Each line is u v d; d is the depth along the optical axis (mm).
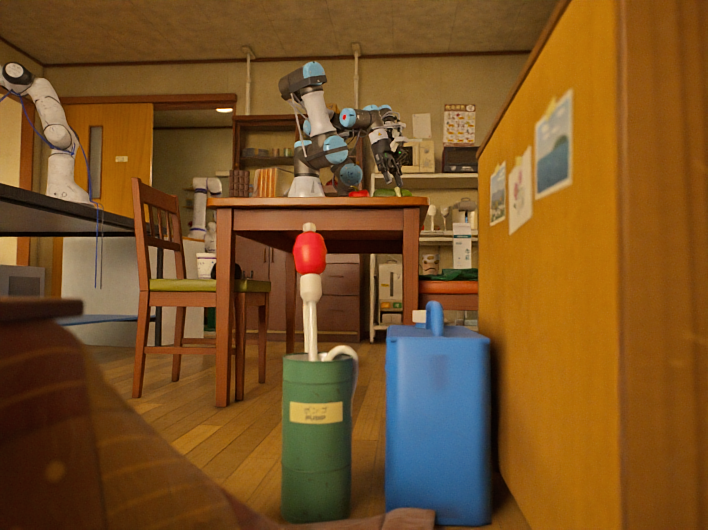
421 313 1123
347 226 1750
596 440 476
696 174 416
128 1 3659
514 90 815
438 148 4382
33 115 4569
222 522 552
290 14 3810
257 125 4235
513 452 823
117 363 2761
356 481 1078
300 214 1765
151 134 4560
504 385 898
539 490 669
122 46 4338
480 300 1173
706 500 405
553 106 614
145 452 510
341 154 1703
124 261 3583
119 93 4640
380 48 4329
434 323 917
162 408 1724
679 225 416
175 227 2249
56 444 439
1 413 409
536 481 684
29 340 435
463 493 872
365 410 1723
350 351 974
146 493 499
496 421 970
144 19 3901
